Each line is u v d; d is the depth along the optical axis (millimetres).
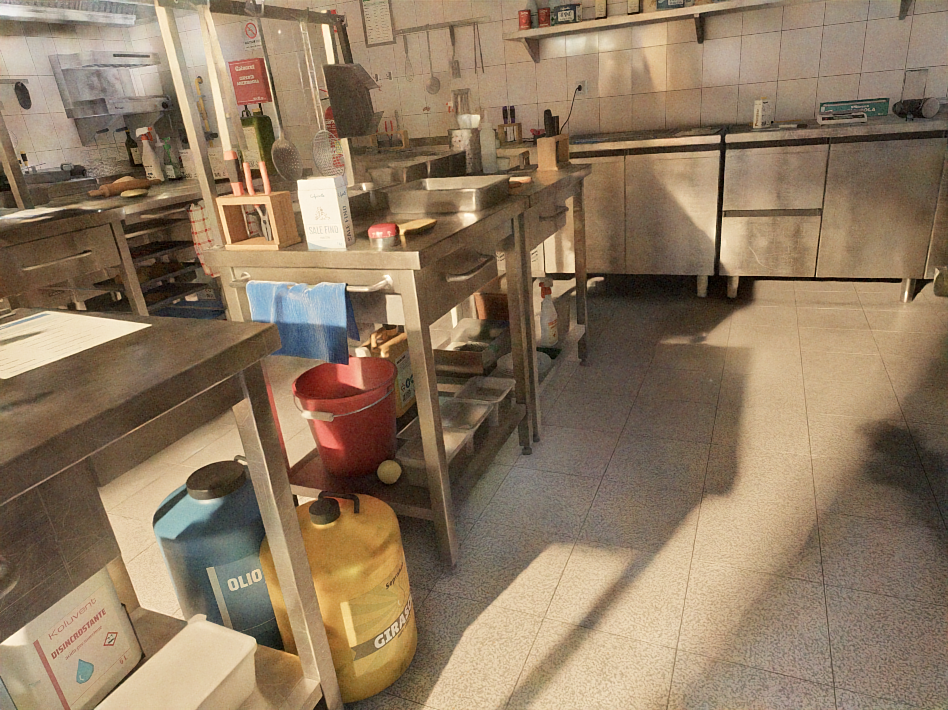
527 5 3828
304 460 1891
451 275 1497
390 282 1385
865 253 3109
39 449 628
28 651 1015
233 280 1558
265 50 1555
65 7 4541
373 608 1268
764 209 3210
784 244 3235
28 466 619
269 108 4916
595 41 3844
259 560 1380
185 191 2709
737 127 3469
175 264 2806
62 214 2303
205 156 1484
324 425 1700
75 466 698
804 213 3174
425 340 1417
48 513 675
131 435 764
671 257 3479
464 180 1921
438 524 1605
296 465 1868
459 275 1490
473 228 1540
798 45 3462
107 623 1147
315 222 1397
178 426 826
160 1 1318
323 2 4418
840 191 3050
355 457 1744
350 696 1316
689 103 3776
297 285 1400
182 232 4966
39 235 2096
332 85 1819
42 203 2749
